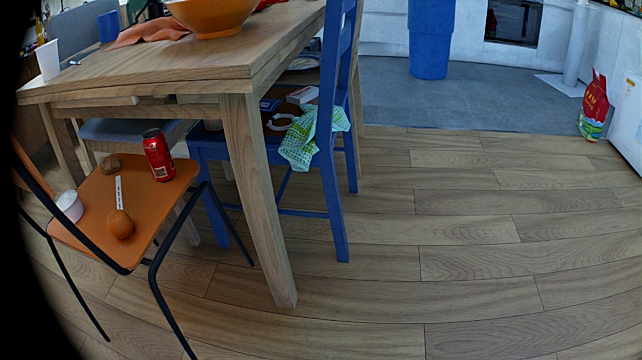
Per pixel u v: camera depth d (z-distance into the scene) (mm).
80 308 667
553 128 1910
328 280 974
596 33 2435
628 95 1510
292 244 1099
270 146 816
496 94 2354
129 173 674
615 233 1080
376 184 1409
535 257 1030
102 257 371
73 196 510
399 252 1084
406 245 1112
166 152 637
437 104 2143
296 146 777
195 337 727
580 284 892
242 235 1116
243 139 565
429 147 1677
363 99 2179
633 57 1913
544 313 819
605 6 2224
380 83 2443
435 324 833
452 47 2996
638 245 994
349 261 1046
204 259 996
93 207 548
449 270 1010
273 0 892
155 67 444
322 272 1000
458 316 852
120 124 839
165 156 635
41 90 450
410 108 2075
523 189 1377
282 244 767
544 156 1618
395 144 1696
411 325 833
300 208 1264
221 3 518
